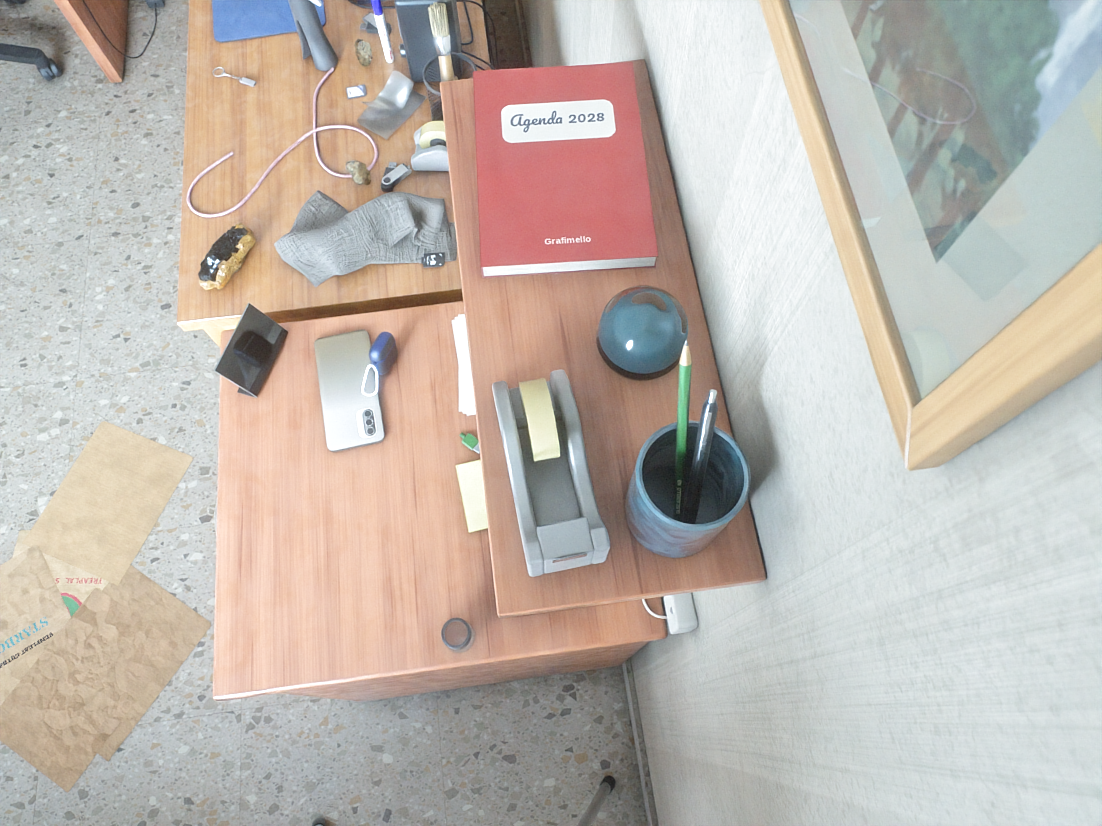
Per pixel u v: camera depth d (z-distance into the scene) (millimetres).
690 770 1044
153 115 2223
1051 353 227
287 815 1570
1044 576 270
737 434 619
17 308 2002
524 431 618
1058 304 221
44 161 2170
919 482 346
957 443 293
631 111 723
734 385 610
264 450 1071
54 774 1604
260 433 1080
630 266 681
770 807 665
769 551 575
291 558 1016
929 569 347
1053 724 276
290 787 1589
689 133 648
